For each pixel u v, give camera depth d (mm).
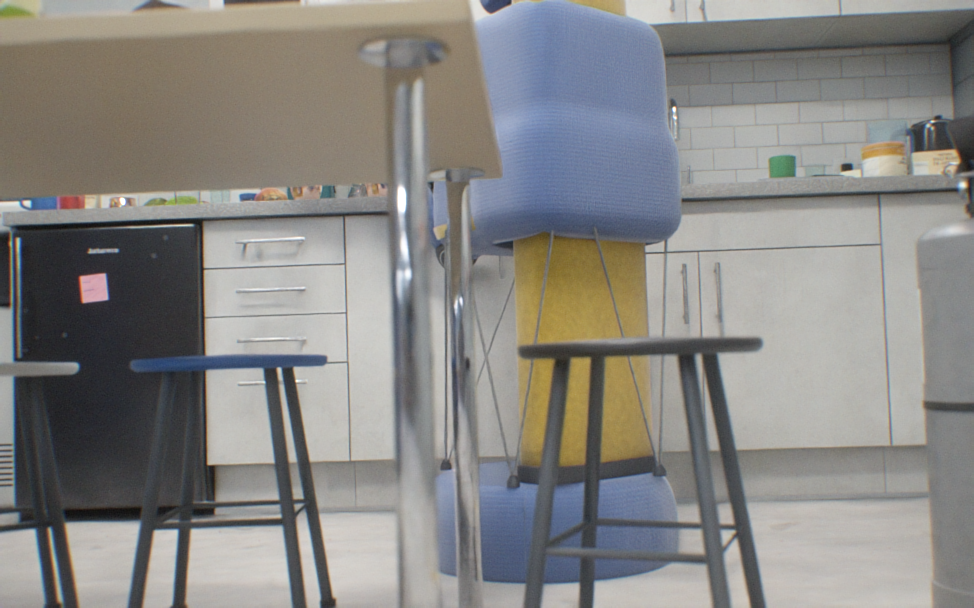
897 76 3310
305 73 993
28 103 1069
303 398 2781
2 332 3059
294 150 1345
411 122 907
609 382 1959
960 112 3254
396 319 902
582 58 1902
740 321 2732
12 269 2802
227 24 866
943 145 2970
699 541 2198
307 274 2796
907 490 2754
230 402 2790
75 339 2779
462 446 1499
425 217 912
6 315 3061
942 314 1493
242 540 2401
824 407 2711
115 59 928
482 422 2754
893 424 2700
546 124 1836
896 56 3313
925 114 3300
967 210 1544
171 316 2769
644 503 1914
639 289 2036
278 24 864
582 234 1898
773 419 2716
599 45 1933
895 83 3309
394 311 904
